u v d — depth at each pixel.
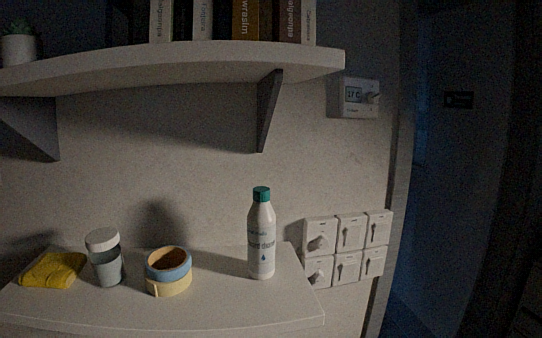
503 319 1.011
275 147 0.530
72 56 0.219
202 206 0.527
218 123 0.498
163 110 0.472
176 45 0.242
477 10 0.907
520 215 0.803
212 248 0.540
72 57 0.219
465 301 1.058
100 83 0.331
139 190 0.495
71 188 0.461
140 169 0.486
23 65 0.205
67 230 0.477
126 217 0.500
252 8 0.261
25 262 0.467
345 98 0.512
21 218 0.445
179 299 0.377
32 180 0.436
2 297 0.283
